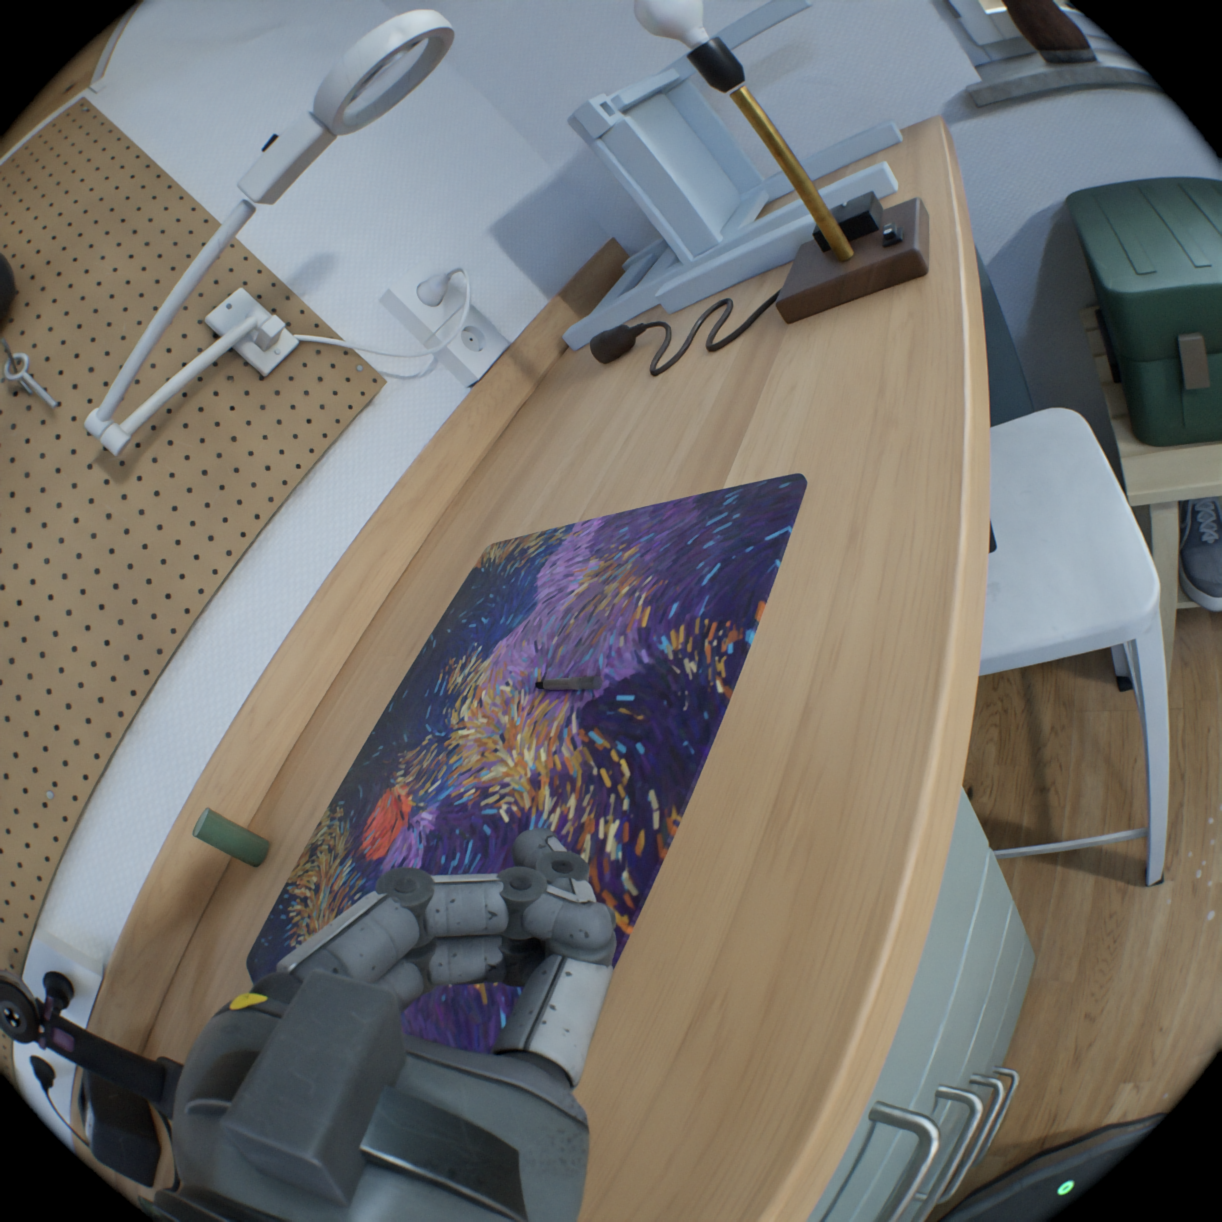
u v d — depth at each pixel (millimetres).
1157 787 436
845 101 633
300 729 578
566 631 347
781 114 694
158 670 490
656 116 616
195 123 501
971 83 514
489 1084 77
